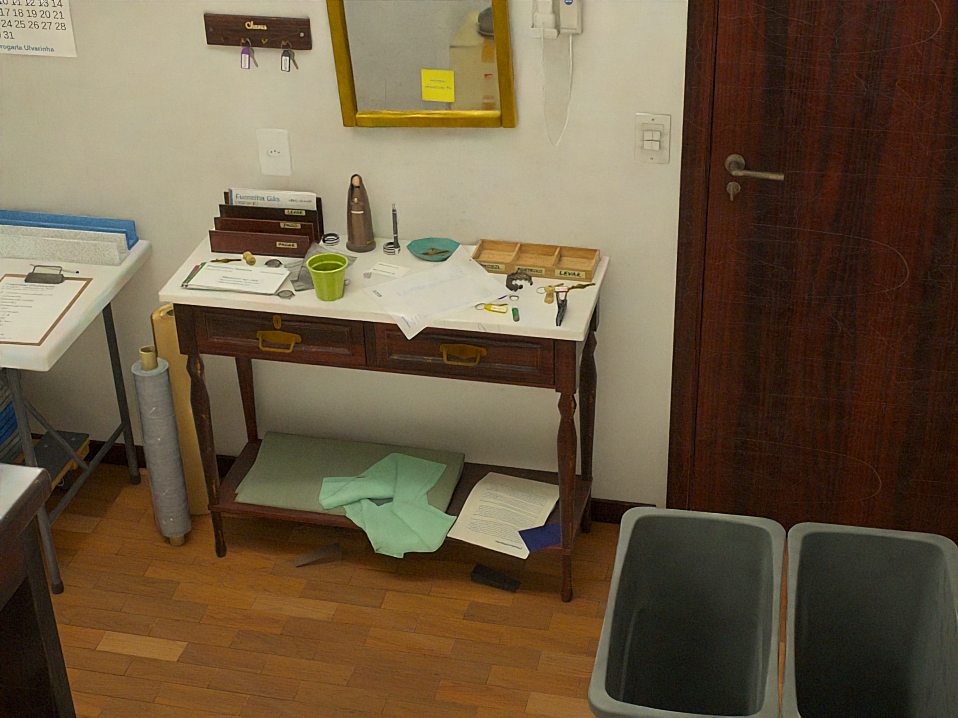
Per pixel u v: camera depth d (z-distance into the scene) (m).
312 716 3.498
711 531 2.668
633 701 2.816
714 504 3.995
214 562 3.990
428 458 4.009
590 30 3.429
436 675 3.602
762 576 2.671
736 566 2.689
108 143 3.869
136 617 3.811
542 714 3.482
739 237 3.599
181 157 3.840
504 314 3.446
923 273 3.538
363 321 3.527
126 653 3.699
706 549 2.688
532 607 3.800
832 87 3.368
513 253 3.632
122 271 3.816
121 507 4.209
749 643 2.752
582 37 3.441
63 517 4.177
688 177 3.537
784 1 3.298
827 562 2.646
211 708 3.529
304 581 3.913
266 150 3.764
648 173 3.569
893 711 2.768
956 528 3.861
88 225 3.935
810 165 3.470
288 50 3.591
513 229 3.725
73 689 3.596
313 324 3.548
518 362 3.476
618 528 4.064
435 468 3.977
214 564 3.983
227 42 3.633
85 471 3.997
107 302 3.740
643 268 3.696
